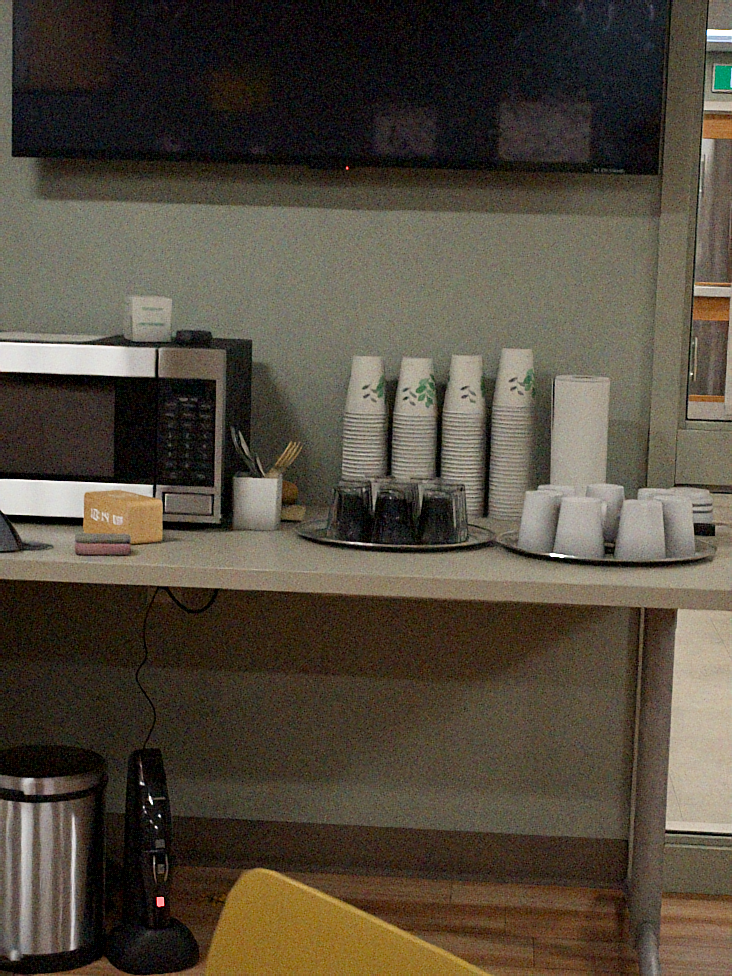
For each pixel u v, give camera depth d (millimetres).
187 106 3630
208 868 3899
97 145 3652
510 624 3810
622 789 3835
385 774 3868
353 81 3600
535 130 3586
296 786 3885
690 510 3274
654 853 3394
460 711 3840
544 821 3856
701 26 3645
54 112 3650
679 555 3261
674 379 3713
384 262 3738
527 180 3698
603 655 3804
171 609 3858
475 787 3857
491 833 3864
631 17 3547
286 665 3855
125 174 3755
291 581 3047
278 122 3620
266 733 3876
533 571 3106
